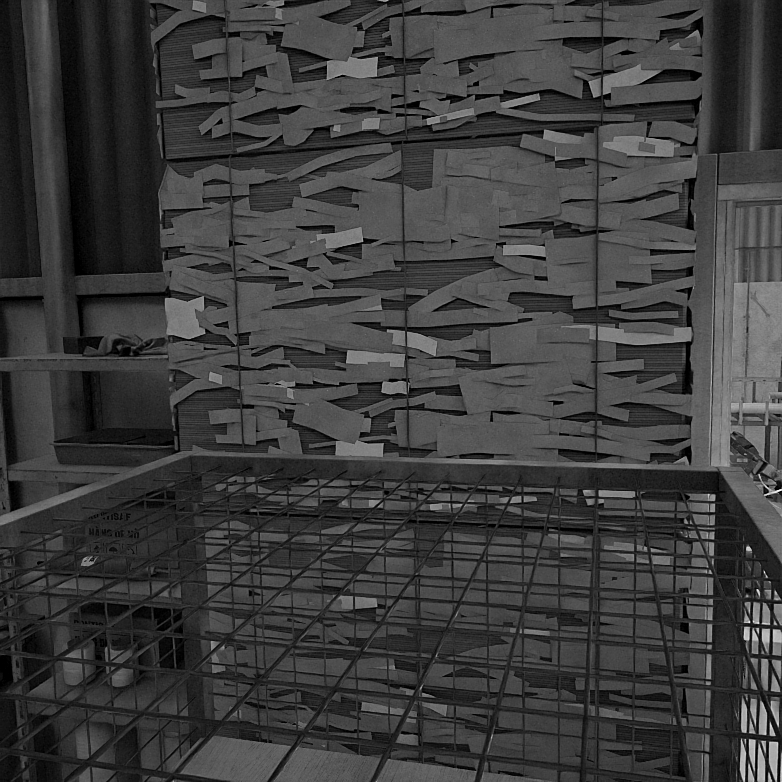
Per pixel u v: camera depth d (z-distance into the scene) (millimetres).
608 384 1340
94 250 2488
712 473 944
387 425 1462
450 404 1421
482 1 1329
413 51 1366
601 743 1430
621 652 1402
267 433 1521
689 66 1262
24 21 2335
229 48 1448
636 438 1340
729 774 952
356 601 1516
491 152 1348
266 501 1547
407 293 1413
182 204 1508
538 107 1334
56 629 2702
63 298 2428
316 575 1531
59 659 503
